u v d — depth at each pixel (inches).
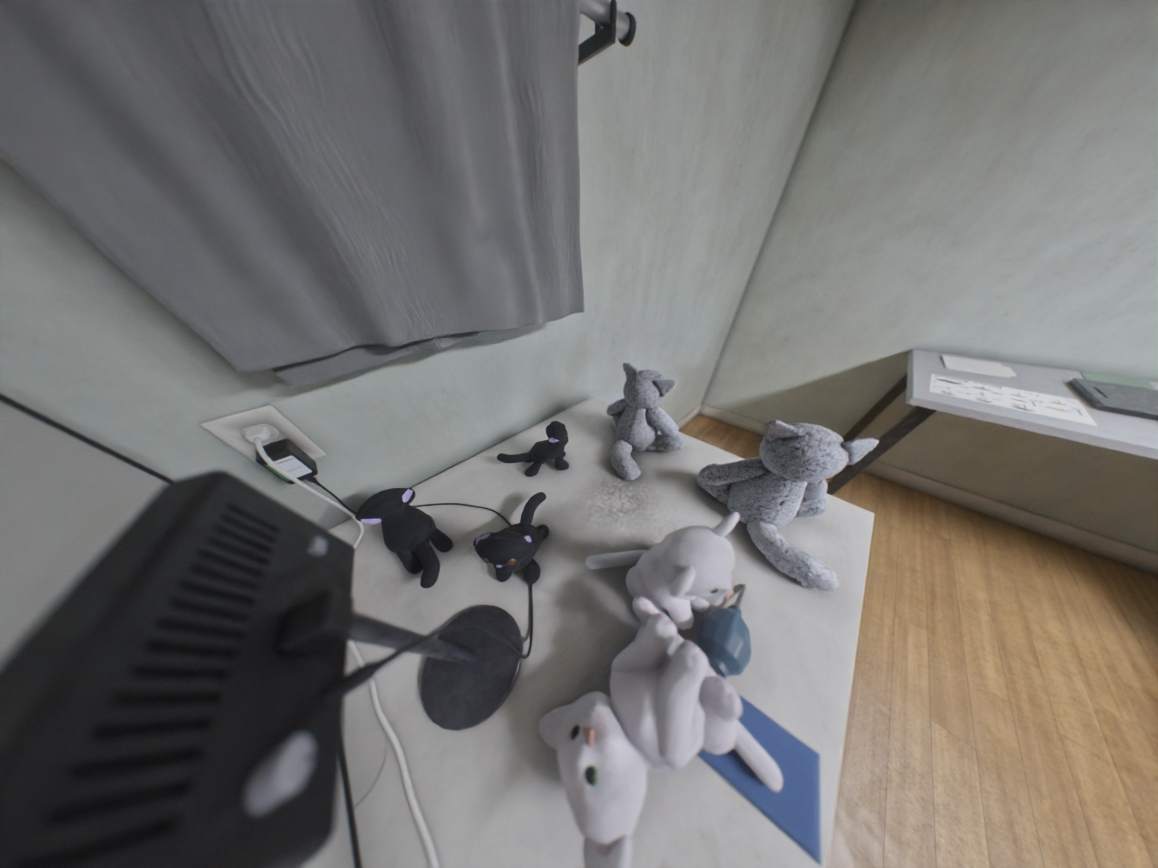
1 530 6.36
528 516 16.72
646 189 24.34
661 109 21.36
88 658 2.86
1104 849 22.00
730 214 36.95
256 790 3.50
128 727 2.90
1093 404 28.05
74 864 2.29
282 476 14.26
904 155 35.92
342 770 9.66
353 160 9.26
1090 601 36.61
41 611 6.10
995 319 37.57
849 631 12.76
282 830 3.64
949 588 38.56
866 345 48.05
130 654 3.12
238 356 9.48
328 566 6.87
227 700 3.75
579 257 17.57
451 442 23.06
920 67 32.22
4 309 8.47
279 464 13.91
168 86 6.77
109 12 5.98
